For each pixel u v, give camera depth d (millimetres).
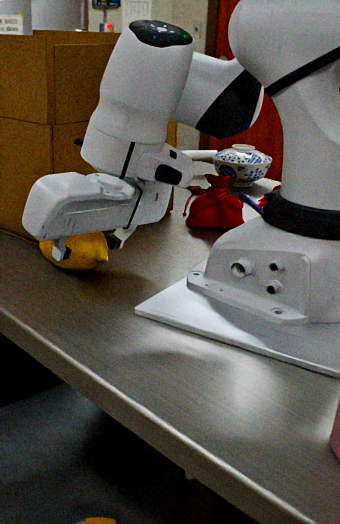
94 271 808
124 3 3479
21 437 1379
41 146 808
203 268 785
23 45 769
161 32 616
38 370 1623
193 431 501
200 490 1239
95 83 819
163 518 1162
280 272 675
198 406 535
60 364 618
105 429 1421
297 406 538
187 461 496
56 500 1196
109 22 3466
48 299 725
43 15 3073
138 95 626
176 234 956
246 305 691
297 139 625
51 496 1206
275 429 506
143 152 669
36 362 1607
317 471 457
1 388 1559
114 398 556
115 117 648
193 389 559
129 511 1176
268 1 585
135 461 1319
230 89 689
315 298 660
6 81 813
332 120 602
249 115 707
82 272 804
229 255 717
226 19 3436
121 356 610
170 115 665
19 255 852
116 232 815
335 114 607
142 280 787
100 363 596
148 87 621
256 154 1208
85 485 1241
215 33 3513
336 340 635
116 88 630
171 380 572
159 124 661
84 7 3208
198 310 691
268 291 679
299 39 575
